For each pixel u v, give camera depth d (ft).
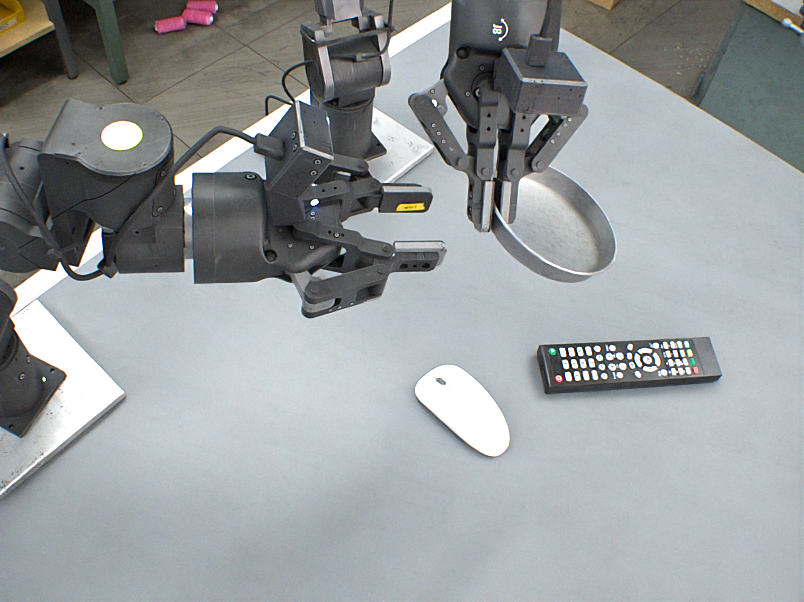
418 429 2.442
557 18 1.578
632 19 8.341
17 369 2.138
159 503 2.220
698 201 3.149
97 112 1.384
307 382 2.504
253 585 2.108
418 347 2.618
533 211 1.916
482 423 2.399
